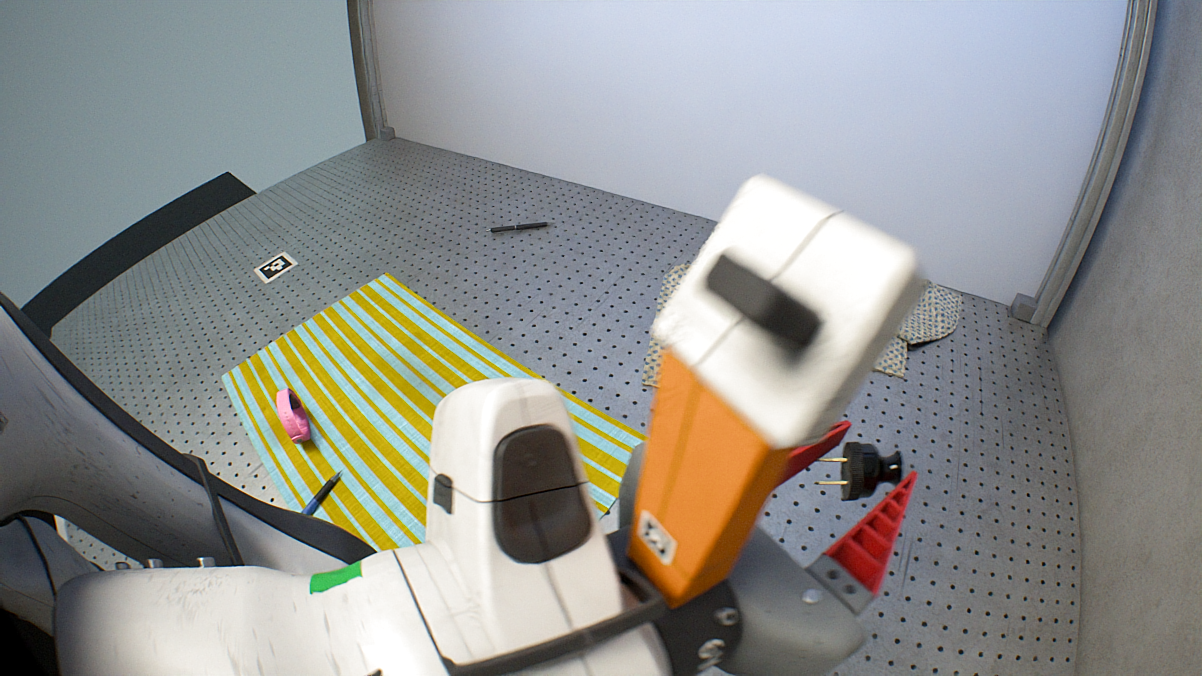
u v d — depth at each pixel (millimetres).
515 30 997
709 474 84
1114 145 525
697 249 895
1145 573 229
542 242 892
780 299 57
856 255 70
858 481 210
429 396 553
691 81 873
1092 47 506
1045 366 616
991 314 740
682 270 814
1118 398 451
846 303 68
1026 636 267
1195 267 338
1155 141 472
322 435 468
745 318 58
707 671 298
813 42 738
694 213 1005
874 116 746
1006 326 709
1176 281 378
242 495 121
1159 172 457
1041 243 683
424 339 642
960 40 620
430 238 885
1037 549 356
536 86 1043
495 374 600
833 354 67
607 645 80
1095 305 606
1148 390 383
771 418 69
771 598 118
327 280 743
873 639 311
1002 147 658
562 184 1114
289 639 51
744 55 803
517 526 88
